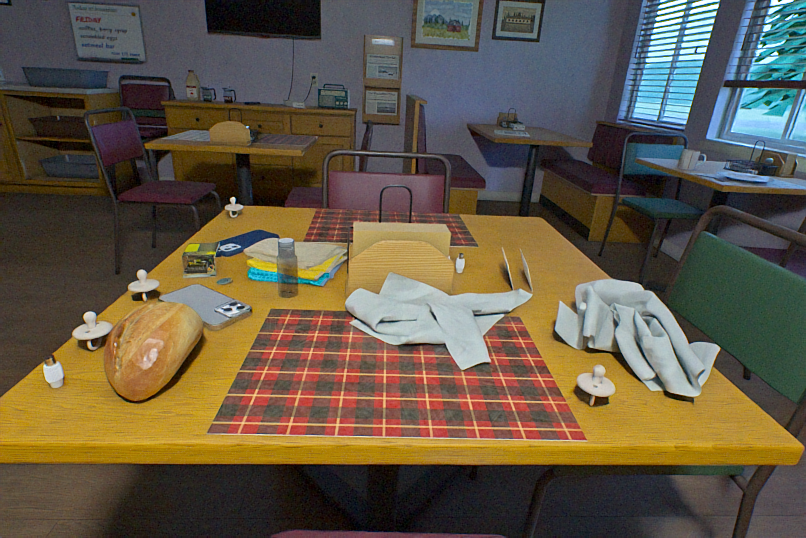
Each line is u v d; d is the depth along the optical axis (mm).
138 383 499
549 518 1258
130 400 519
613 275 2950
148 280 739
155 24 3939
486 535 706
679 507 1315
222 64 4083
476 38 4092
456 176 3398
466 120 4372
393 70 4127
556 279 917
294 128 3906
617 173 4091
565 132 4463
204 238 1023
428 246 760
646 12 3820
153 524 1177
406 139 4011
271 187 4086
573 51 4191
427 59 4153
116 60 3952
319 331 678
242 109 3848
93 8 3862
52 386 527
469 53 4152
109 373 508
